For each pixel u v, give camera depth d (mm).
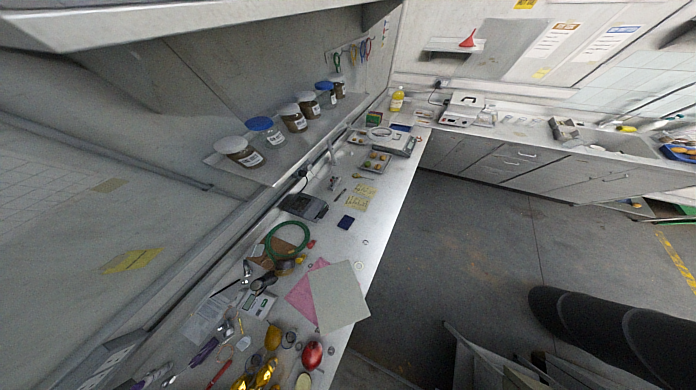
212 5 166
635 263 1362
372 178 1004
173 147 359
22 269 260
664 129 1208
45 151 232
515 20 997
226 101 409
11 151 212
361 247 739
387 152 1137
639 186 1196
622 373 987
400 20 1186
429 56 1323
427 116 1423
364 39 854
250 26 383
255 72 441
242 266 702
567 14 913
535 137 1222
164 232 422
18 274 259
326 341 545
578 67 1087
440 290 1279
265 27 413
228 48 365
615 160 1064
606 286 1266
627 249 1434
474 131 1293
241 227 633
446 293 1266
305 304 610
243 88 433
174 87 318
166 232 426
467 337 1105
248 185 607
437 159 1737
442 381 986
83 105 242
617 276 1307
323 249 738
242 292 607
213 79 367
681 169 982
